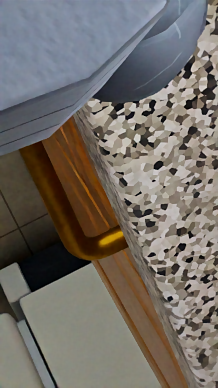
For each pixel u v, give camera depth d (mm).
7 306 1545
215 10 290
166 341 812
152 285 354
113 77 89
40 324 1382
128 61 88
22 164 1423
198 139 312
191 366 367
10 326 1398
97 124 298
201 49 296
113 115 298
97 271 1300
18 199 1451
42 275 1460
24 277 1465
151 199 318
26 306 1413
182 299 345
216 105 308
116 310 1360
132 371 1282
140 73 90
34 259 1488
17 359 1350
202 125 310
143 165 310
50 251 1490
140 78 90
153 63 89
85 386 1287
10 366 1345
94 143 311
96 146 310
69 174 907
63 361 1326
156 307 383
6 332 1390
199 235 333
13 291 1446
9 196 1443
